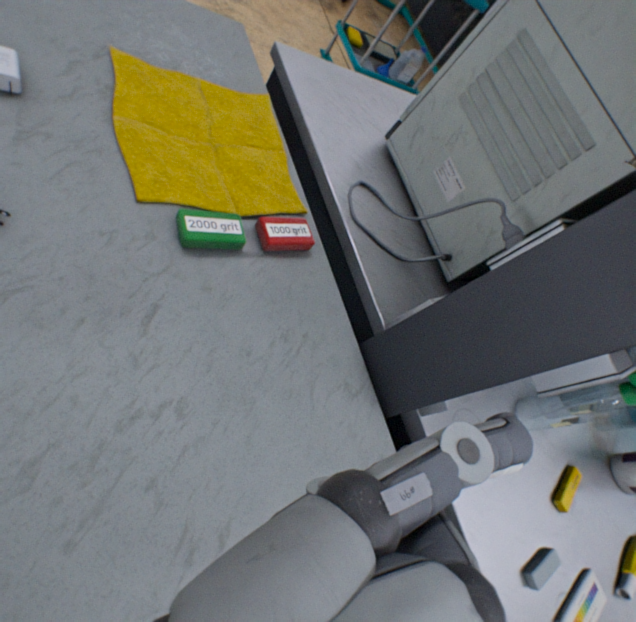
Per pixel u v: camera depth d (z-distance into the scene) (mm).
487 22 608
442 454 83
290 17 2626
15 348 349
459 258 694
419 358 504
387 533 69
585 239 338
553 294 364
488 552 530
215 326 465
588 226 335
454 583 63
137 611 323
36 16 502
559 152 545
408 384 524
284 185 622
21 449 324
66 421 348
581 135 520
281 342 507
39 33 494
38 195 413
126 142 494
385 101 906
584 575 609
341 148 727
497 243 634
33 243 392
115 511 341
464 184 670
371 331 627
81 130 472
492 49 606
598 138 507
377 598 59
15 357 347
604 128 501
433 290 705
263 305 515
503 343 409
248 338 483
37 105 454
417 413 566
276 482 430
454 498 82
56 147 446
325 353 539
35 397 343
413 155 750
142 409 386
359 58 2260
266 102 685
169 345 426
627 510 769
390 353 546
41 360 356
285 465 443
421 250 736
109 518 337
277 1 2616
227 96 634
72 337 377
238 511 396
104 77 521
